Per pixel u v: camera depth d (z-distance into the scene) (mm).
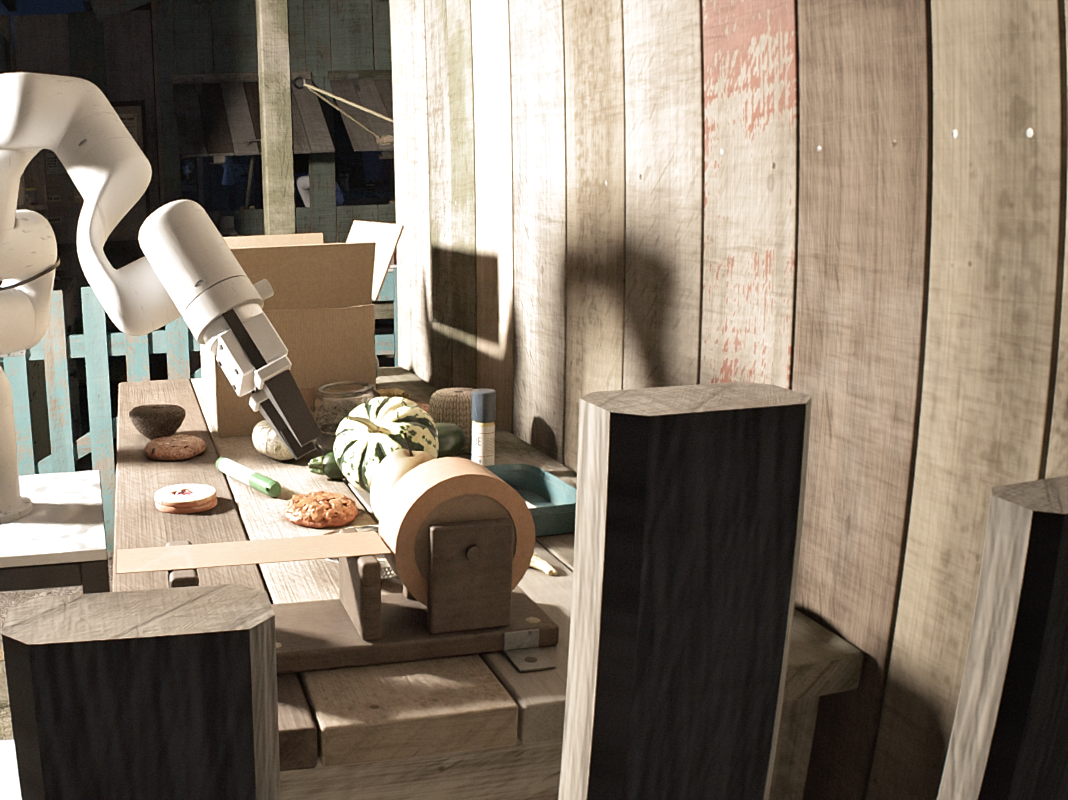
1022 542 144
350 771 674
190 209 1002
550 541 970
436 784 682
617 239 1077
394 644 730
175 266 986
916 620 634
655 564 132
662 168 967
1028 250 523
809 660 680
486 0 1410
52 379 3261
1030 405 528
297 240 1781
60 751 128
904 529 650
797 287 765
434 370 1799
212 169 13147
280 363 938
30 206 4100
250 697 129
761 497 132
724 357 880
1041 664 143
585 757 142
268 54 3153
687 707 136
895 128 634
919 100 606
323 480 1224
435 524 731
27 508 1419
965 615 585
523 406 1384
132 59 5956
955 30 563
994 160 544
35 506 1459
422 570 747
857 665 683
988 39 536
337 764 653
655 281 999
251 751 131
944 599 606
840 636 721
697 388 143
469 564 731
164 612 134
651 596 132
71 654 126
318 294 1435
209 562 737
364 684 704
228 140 5552
